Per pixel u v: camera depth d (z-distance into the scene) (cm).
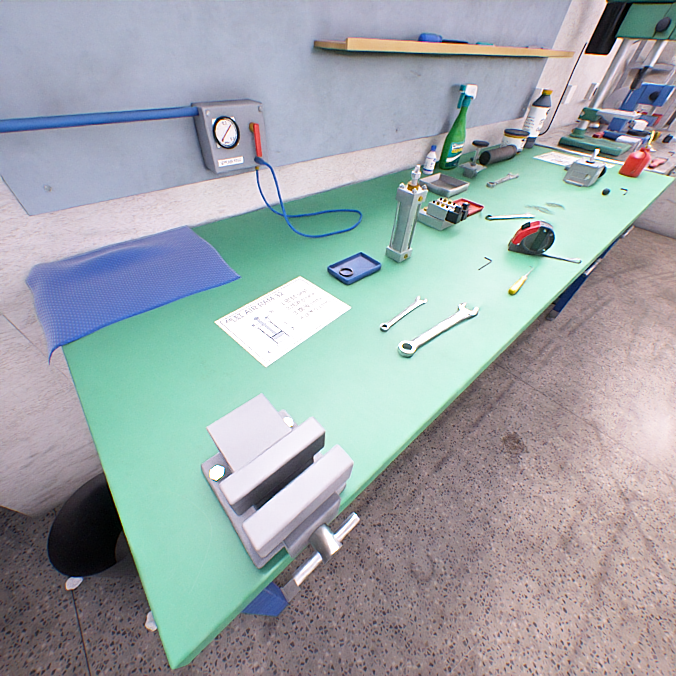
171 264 65.3
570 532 104.7
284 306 57.1
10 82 45.3
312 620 86.0
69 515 80.8
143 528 31.1
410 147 118.2
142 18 50.4
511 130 144.3
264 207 90.6
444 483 114.3
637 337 178.3
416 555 98.0
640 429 134.7
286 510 23.0
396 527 103.3
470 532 103.3
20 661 78.0
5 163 49.4
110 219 66.8
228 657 80.2
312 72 73.4
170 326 52.1
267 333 51.8
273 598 59.5
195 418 40.1
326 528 27.8
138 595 88.0
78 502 82.9
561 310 183.6
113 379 43.8
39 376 75.6
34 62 45.7
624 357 166.1
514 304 61.0
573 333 178.2
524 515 107.8
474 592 92.1
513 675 80.3
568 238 83.5
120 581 90.1
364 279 64.8
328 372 46.6
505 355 163.0
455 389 45.4
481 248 77.1
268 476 24.8
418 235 80.6
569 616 89.2
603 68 198.4
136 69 53.3
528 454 124.0
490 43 108.6
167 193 71.4
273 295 59.3
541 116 145.3
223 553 30.0
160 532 30.9
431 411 42.5
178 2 52.1
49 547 73.1
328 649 82.1
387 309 58.0
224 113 60.9
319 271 66.2
